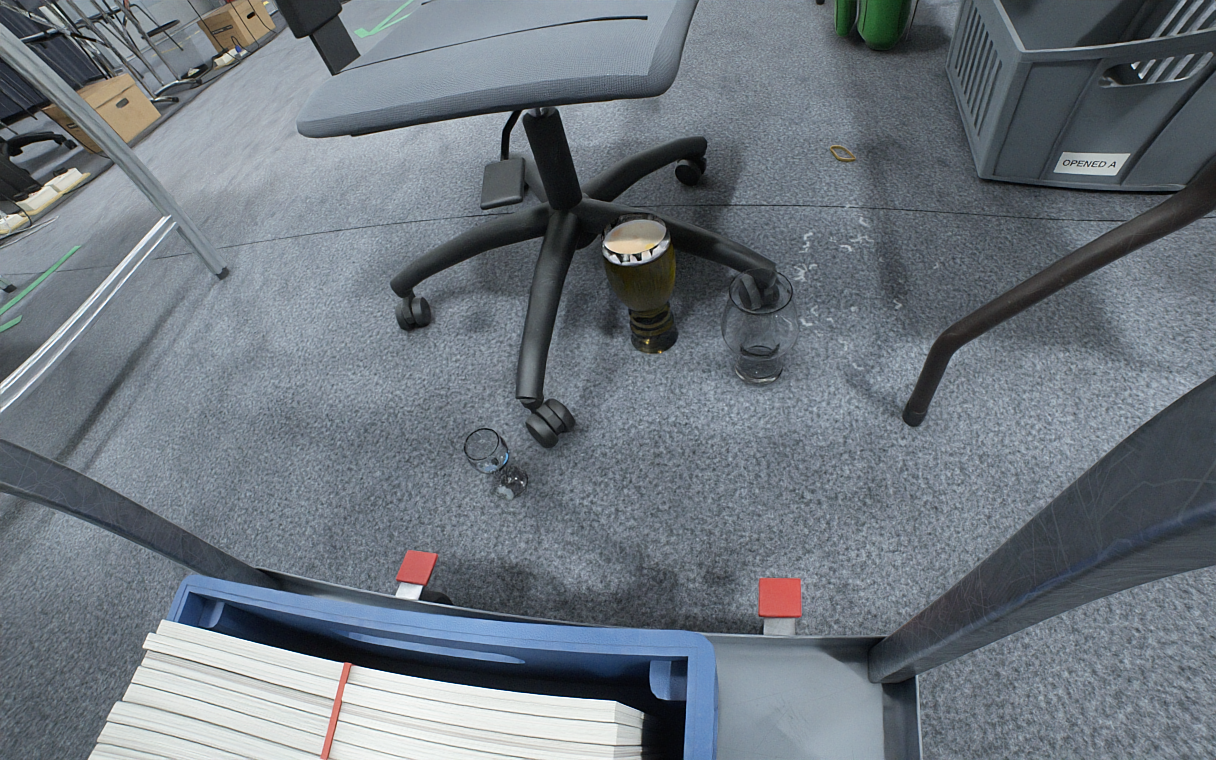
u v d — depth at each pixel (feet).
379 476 2.492
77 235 5.942
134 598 2.356
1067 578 0.369
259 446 2.783
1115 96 2.221
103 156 7.632
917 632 0.716
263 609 0.812
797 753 0.914
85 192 7.093
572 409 2.485
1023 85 2.312
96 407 3.447
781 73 3.978
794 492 2.040
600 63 1.352
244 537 2.445
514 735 0.542
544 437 2.279
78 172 7.567
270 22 11.152
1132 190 2.500
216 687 0.631
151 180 3.243
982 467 1.899
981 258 2.490
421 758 0.538
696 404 2.364
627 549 2.056
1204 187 1.057
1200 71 2.080
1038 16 3.129
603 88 1.357
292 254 3.894
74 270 5.224
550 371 2.640
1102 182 2.538
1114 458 0.318
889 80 3.672
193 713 0.615
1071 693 1.398
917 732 0.822
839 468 2.052
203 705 0.619
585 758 0.514
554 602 1.990
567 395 2.536
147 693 0.645
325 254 3.756
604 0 1.667
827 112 3.518
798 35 4.401
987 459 1.912
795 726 0.945
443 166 4.099
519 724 0.548
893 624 1.670
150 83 11.787
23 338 4.495
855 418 2.158
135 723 0.612
